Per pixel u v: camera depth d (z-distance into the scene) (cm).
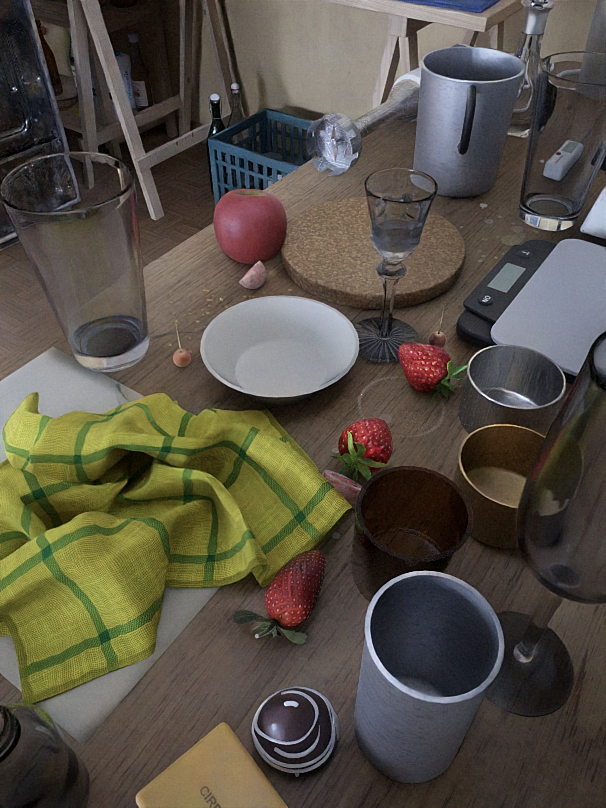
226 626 37.8
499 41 171.8
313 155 236.3
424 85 68.4
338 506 40.4
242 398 51.0
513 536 40.3
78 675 35.6
